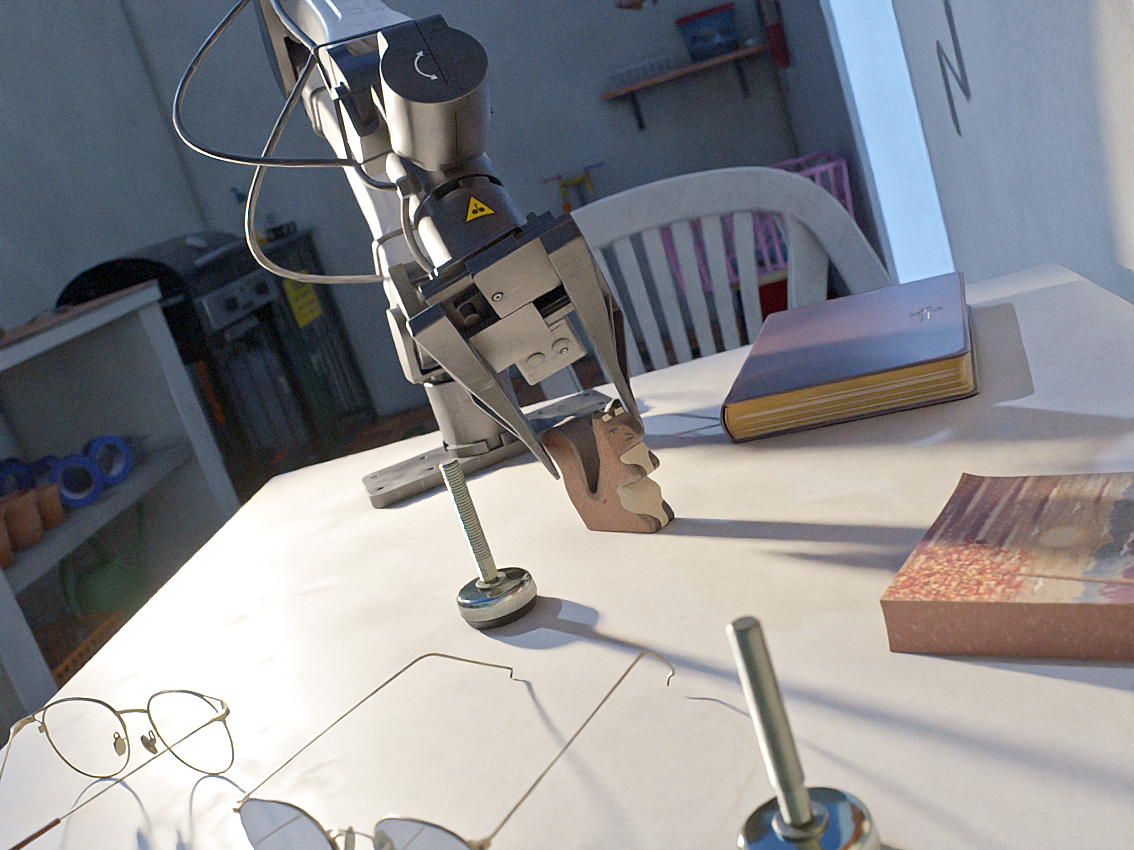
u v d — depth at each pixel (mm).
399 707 522
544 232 586
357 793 460
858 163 2436
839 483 611
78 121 3803
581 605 566
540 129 4294
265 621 684
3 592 2165
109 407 3018
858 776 371
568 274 597
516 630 562
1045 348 712
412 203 655
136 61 4313
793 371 735
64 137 3694
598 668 498
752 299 1449
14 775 580
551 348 711
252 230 772
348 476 954
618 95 4226
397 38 604
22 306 3258
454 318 650
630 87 4012
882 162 2379
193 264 3270
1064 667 390
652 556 597
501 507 751
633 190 1462
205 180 4492
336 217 4480
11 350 2353
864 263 1355
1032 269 901
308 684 577
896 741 382
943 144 1451
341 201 4459
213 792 497
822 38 2444
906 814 345
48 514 2490
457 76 592
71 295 3214
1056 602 390
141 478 2755
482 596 572
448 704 510
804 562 534
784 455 678
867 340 750
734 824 367
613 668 494
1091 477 471
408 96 584
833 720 405
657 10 4121
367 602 662
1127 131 780
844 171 2502
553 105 4263
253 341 4672
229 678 617
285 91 900
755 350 815
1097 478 468
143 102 4288
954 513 480
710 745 415
